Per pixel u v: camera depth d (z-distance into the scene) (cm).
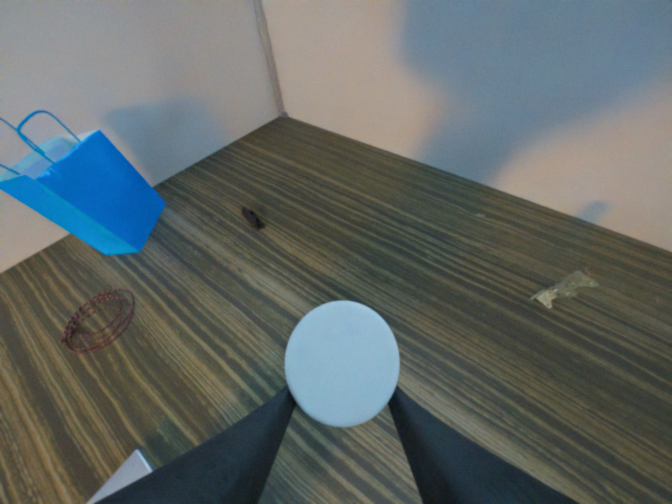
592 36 40.6
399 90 65.6
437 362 41.4
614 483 31.9
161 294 49.7
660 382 39.1
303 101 87.8
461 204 65.4
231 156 80.7
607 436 34.9
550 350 42.3
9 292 50.2
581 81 45.0
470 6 46.6
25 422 36.4
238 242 57.9
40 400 38.2
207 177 73.7
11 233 51.7
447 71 56.2
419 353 42.3
